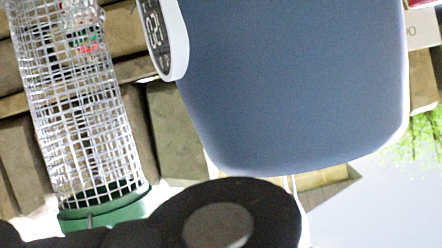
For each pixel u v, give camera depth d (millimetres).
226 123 222
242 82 206
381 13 202
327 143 207
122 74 629
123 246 50
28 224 804
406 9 482
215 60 210
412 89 631
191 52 218
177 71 226
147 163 658
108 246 51
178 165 669
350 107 204
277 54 196
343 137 207
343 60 197
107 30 632
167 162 672
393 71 212
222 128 225
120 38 634
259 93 205
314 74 197
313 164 212
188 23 211
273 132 210
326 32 193
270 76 200
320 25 192
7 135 653
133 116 648
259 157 219
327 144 208
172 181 683
